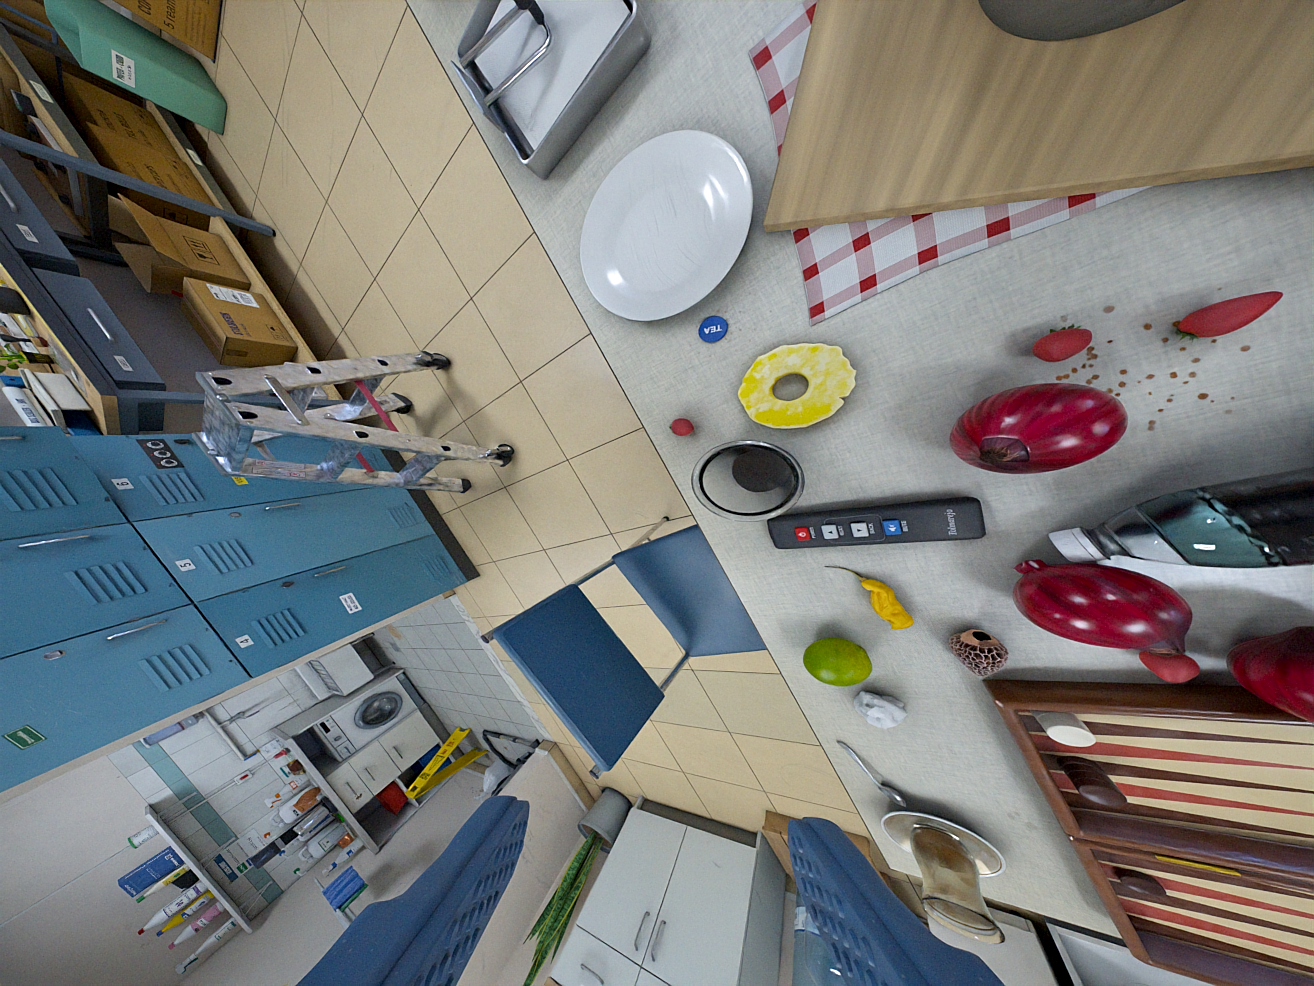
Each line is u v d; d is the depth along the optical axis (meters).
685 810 1.955
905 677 0.349
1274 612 0.221
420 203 1.246
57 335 1.041
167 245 1.404
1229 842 0.265
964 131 0.197
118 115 1.487
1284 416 0.193
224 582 1.218
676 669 0.782
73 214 1.514
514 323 1.254
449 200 1.187
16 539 0.953
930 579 0.305
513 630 0.584
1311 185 0.166
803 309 0.274
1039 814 0.338
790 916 1.585
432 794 3.100
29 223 1.109
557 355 1.221
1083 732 0.263
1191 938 0.310
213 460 1.063
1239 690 0.237
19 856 1.973
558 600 0.665
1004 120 0.190
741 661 1.359
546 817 2.164
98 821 2.181
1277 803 0.249
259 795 2.687
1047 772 0.293
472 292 1.288
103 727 0.947
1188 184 0.180
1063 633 0.228
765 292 0.282
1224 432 0.204
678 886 1.579
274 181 1.560
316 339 1.882
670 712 1.685
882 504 0.300
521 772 2.220
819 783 1.412
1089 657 0.274
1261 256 0.178
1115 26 0.164
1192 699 0.242
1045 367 0.227
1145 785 0.282
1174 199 0.184
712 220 0.274
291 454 1.509
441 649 2.707
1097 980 1.042
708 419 0.342
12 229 1.078
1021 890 0.378
